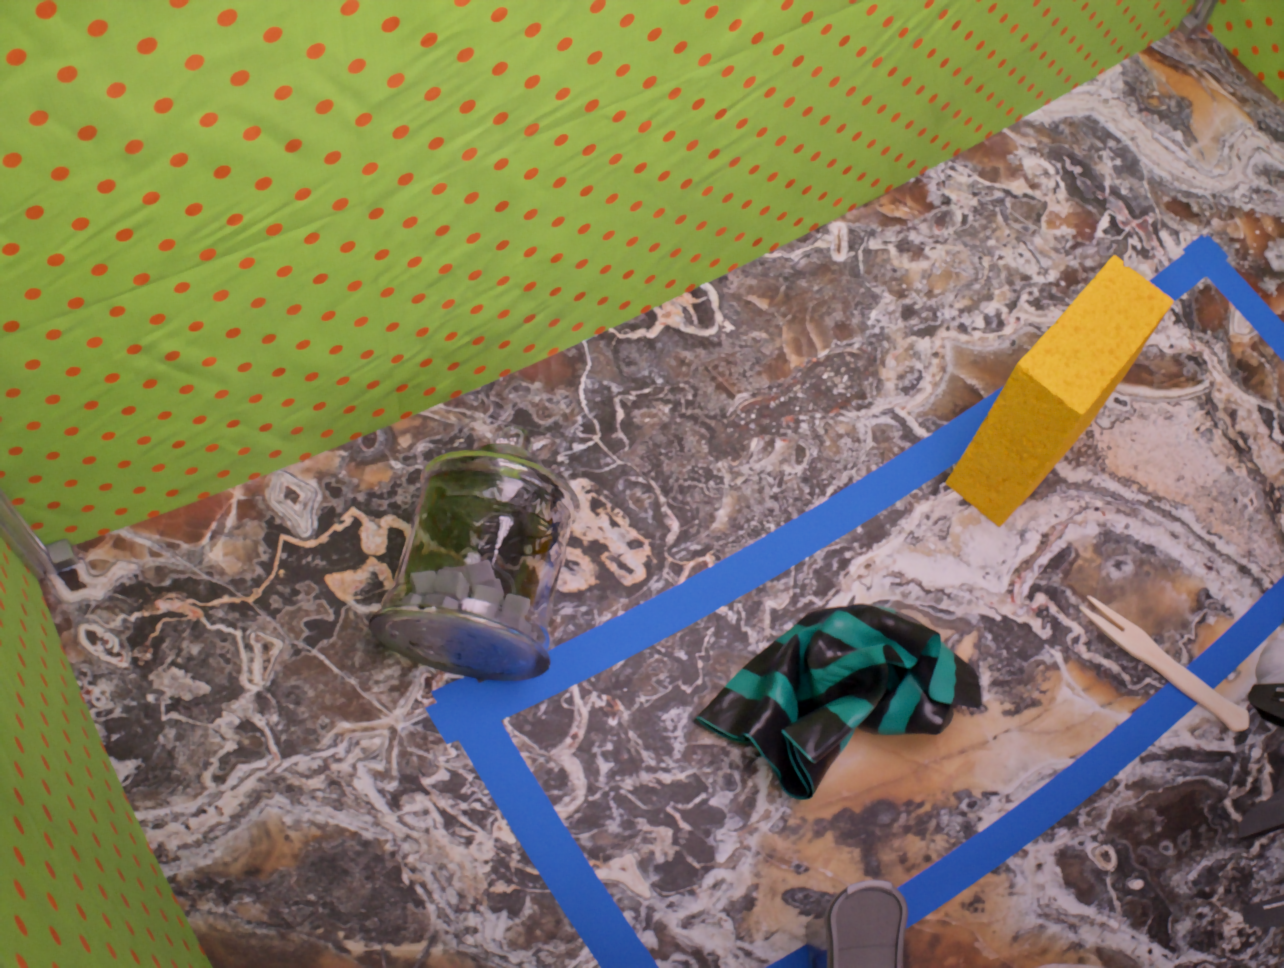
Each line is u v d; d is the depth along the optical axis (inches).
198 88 26.54
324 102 28.71
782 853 28.54
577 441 38.91
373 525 36.52
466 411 39.65
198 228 29.19
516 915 27.25
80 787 24.74
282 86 27.75
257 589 34.66
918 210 45.71
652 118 35.48
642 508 37.14
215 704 31.71
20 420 30.29
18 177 25.43
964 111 45.61
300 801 29.62
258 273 31.29
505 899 27.62
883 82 40.95
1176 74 50.81
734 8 34.21
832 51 38.11
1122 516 35.98
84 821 23.12
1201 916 24.95
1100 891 26.34
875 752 30.76
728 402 39.95
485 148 32.63
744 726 30.97
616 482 37.82
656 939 26.65
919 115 43.82
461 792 30.12
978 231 44.94
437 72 29.96
